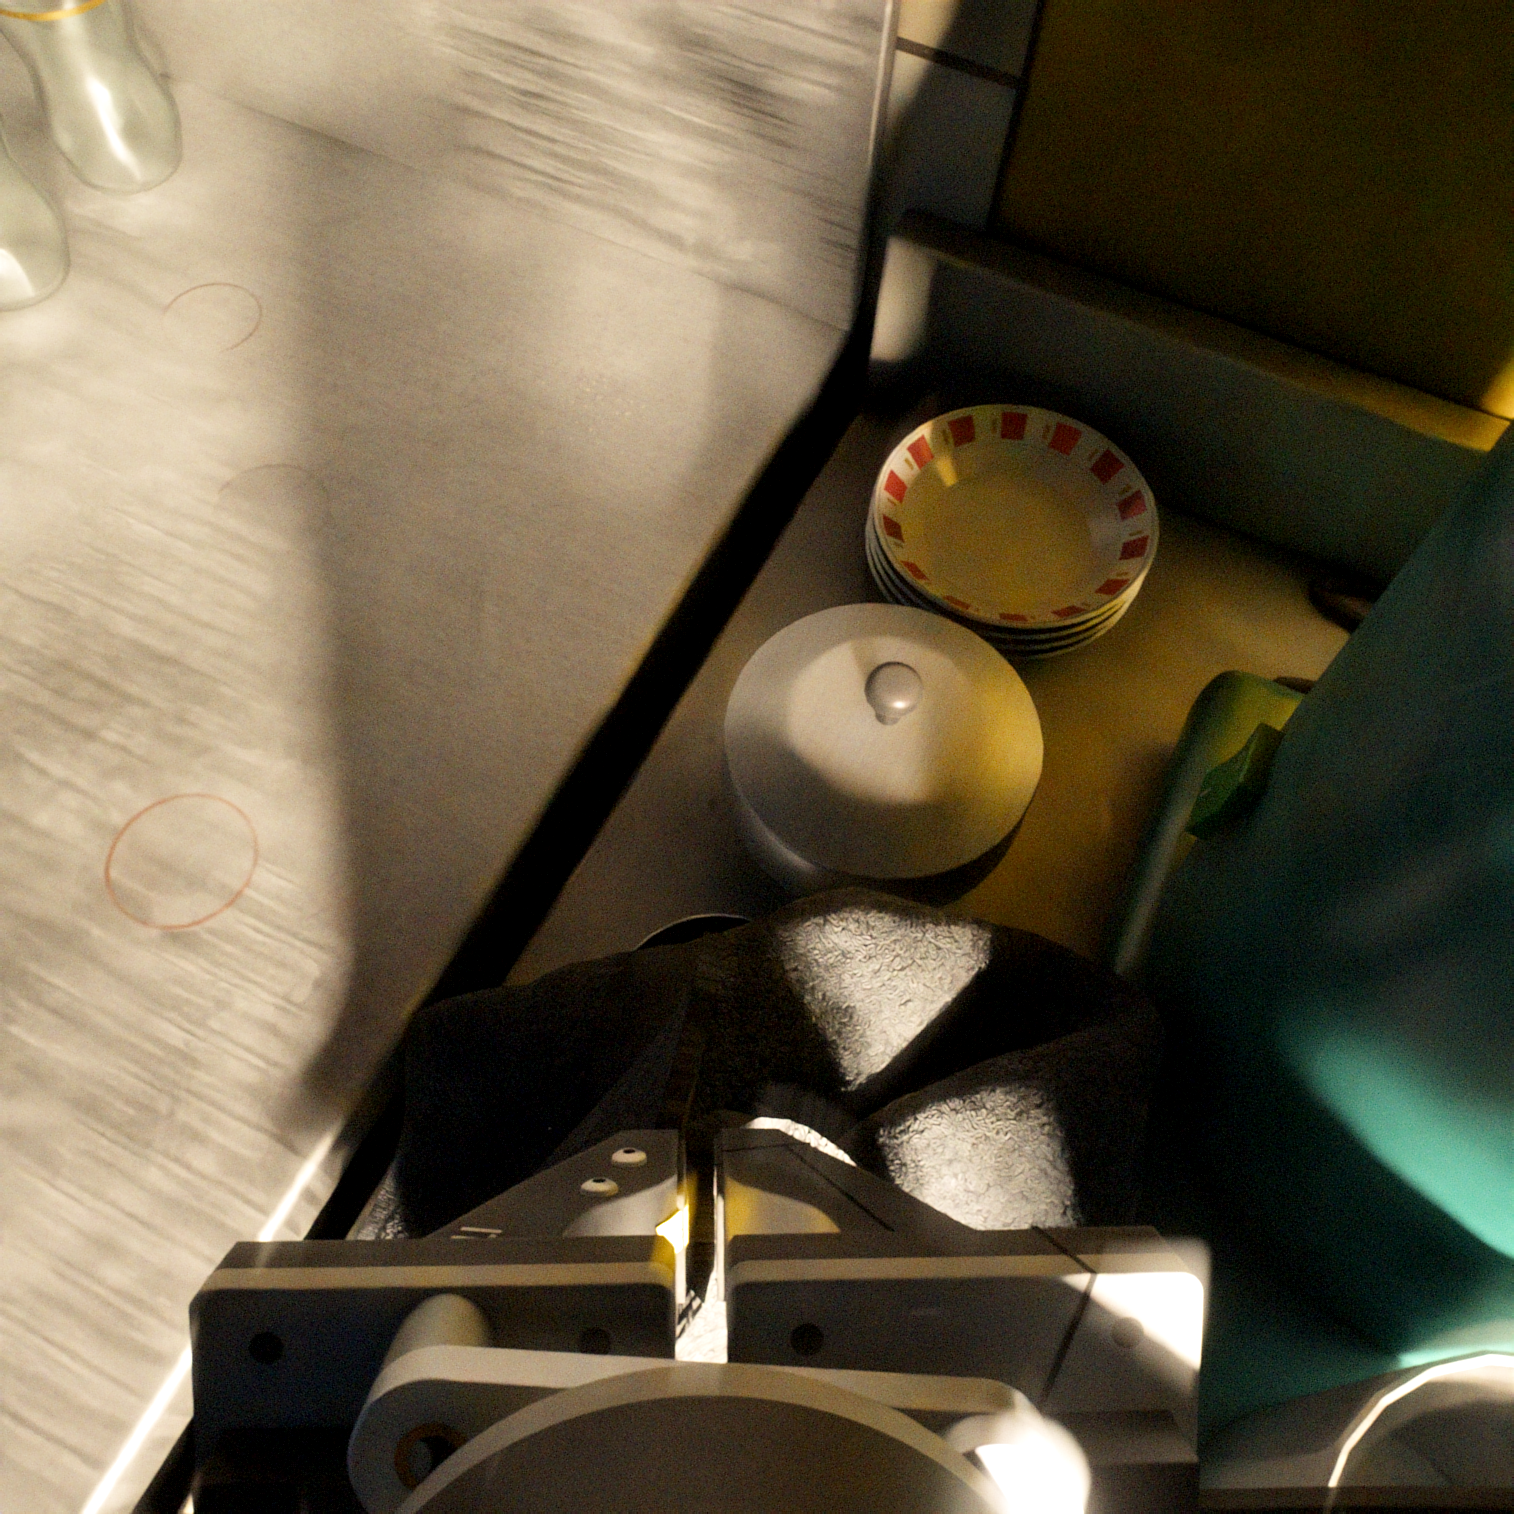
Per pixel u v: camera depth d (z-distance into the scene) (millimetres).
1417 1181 281
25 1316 368
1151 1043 340
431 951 422
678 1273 177
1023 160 473
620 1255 125
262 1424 119
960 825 399
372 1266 123
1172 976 374
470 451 521
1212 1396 344
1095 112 446
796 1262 123
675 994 330
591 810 512
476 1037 344
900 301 520
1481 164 404
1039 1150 329
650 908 453
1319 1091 299
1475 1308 301
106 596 483
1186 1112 369
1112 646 510
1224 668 506
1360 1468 334
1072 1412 122
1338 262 449
